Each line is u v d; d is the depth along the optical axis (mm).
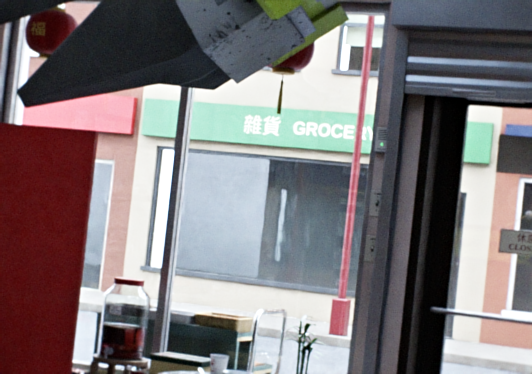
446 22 5465
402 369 5636
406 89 5621
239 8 404
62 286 3001
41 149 3047
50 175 3033
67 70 416
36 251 3032
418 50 5632
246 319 6378
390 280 5685
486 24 5402
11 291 3050
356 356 5717
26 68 6718
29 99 418
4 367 3042
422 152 5671
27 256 3040
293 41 431
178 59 408
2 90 6531
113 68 412
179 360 5574
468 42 5558
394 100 5644
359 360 5711
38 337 3014
